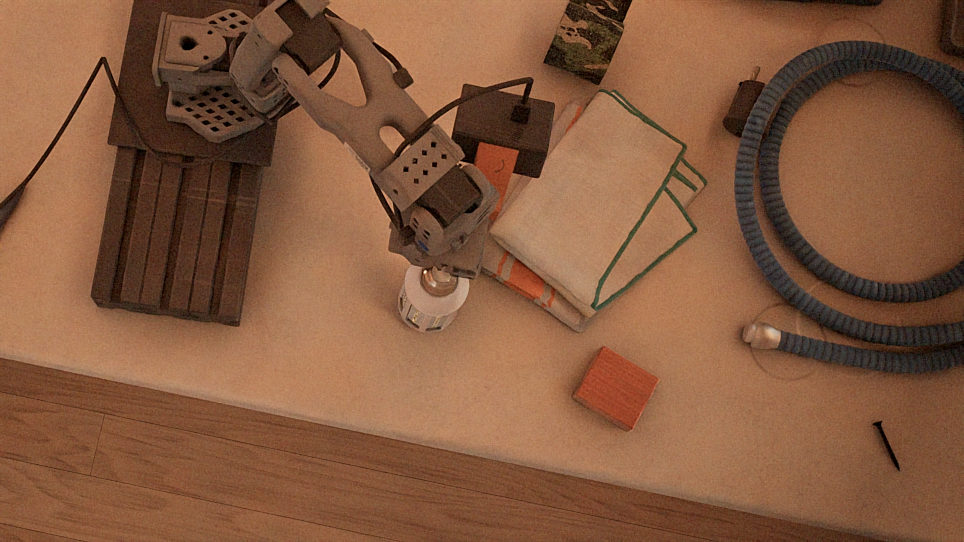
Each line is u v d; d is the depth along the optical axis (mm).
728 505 1128
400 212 930
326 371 1146
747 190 1147
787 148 1198
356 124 916
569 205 1166
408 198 903
